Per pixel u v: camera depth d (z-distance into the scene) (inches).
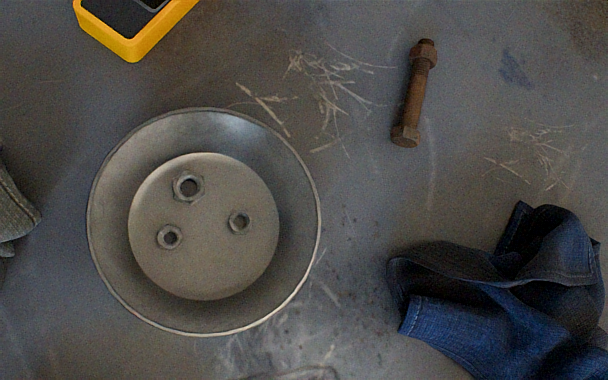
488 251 14.97
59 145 13.04
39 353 11.98
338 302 13.77
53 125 13.10
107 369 12.25
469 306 13.05
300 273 12.22
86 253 12.68
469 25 16.38
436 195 14.96
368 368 13.59
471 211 15.10
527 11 17.03
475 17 16.50
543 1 17.29
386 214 14.53
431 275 13.58
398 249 14.40
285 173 12.96
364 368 13.57
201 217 12.95
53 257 12.49
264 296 12.31
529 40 16.80
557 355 12.94
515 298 12.92
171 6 13.30
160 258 12.55
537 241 14.30
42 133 13.00
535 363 13.10
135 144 12.10
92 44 13.72
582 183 16.15
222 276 12.78
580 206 15.97
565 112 16.54
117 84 13.66
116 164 11.92
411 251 13.57
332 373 13.37
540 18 17.10
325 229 14.08
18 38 13.32
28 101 13.07
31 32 13.42
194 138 12.88
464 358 13.63
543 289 13.62
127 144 11.94
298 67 14.83
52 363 12.00
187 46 14.27
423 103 15.45
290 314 13.45
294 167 12.75
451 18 16.28
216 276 12.75
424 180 14.97
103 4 12.97
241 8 14.83
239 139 12.97
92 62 13.63
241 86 14.37
